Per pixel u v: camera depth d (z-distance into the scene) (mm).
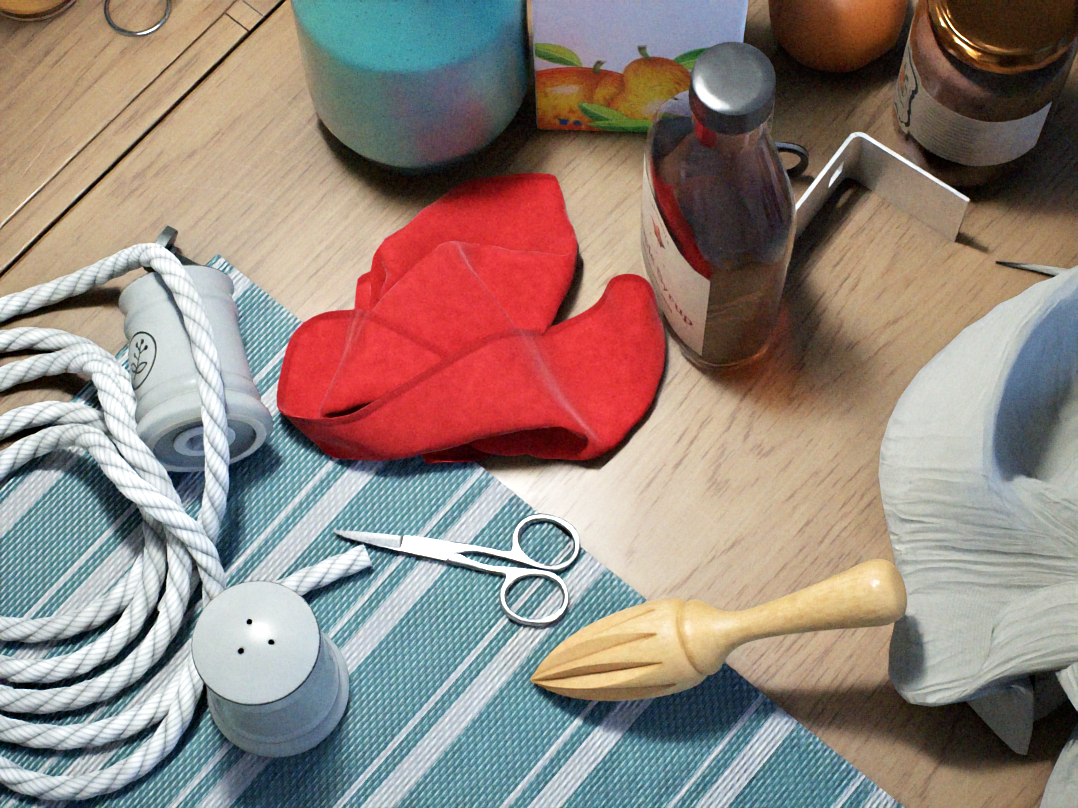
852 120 1051
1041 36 933
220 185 1046
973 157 997
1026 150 1004
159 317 964
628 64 992
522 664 956
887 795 932
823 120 1051
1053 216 1031
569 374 998
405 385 967
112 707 954
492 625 962
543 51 986
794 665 956
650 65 992
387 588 970
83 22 1079
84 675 959
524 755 942
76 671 952
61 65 1071
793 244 934
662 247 949
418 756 943
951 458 908
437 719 949
